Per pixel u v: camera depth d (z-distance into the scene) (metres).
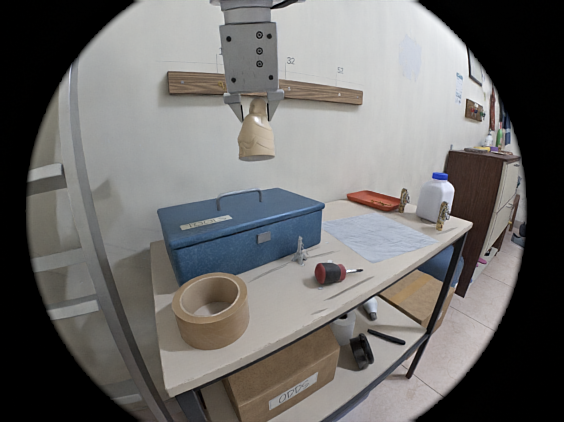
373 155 0.892
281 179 0.696
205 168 0.567
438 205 0.582
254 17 0.220
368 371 0.629
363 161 0.870
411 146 1.024
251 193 0.567
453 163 1.228
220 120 0.552
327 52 0.649
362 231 0.566
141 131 0.469
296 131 0.674
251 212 0.431
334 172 0.805
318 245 0.504
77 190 0.319
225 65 0.255
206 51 0.486
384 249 0.477
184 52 0.463
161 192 0.529
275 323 0.298
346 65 0.699
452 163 1.234
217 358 0.246
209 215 0.420
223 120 0.556
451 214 1.293
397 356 0.667
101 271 0.351
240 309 0.267
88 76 0.381
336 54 0.667
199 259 0.350
